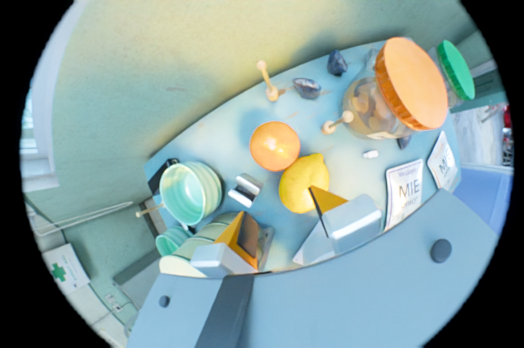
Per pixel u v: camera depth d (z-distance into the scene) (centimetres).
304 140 24.4
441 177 16.1
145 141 26.1
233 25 12.1
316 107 23.8
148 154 33.0
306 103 24.1
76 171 12.7
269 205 26.1
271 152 17.9
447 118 16.2
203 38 12.1
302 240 25.1
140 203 124.1
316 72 23.3
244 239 6.4
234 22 11.7
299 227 25.2
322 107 23.5
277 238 26.1
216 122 27.4
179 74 15.7
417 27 13.5
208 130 27.8
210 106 29.0
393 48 7.6
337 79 22.7
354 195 23.0
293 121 24.6
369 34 19.4
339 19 14.7
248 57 19.3
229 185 27.4
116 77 8.8
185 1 6.4
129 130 18.9
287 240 25.7
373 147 22.0
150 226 122.6
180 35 10.0
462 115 52.5
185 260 11.4
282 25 14.6
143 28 6.4
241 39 15.0
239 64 20.2
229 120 26.9
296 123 24.6
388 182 20.5
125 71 9.2
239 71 22.0
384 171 21.6
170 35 9.3
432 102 7.0
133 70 10.0
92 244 43.2
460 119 54.6
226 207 27.8
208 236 17.6
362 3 10.5
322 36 18.9
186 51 12.7
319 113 23.7
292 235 25.5
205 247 5.1
